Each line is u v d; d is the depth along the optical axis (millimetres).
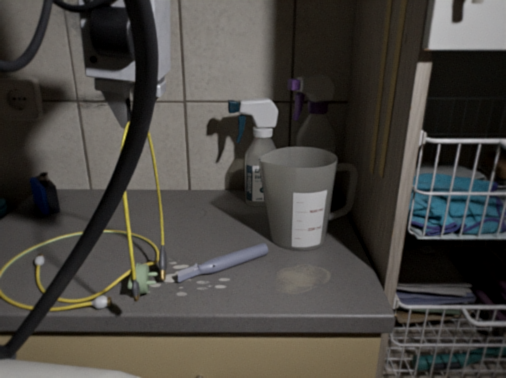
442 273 785
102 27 347
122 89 404
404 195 522
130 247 435
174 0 741
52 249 639
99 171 859
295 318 502
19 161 852
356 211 730
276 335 527
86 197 822
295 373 550
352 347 534
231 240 668
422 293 759
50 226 709
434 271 790
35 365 176
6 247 644
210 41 766
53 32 761
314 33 761
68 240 665
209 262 573
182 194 838
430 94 794
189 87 796
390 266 560
